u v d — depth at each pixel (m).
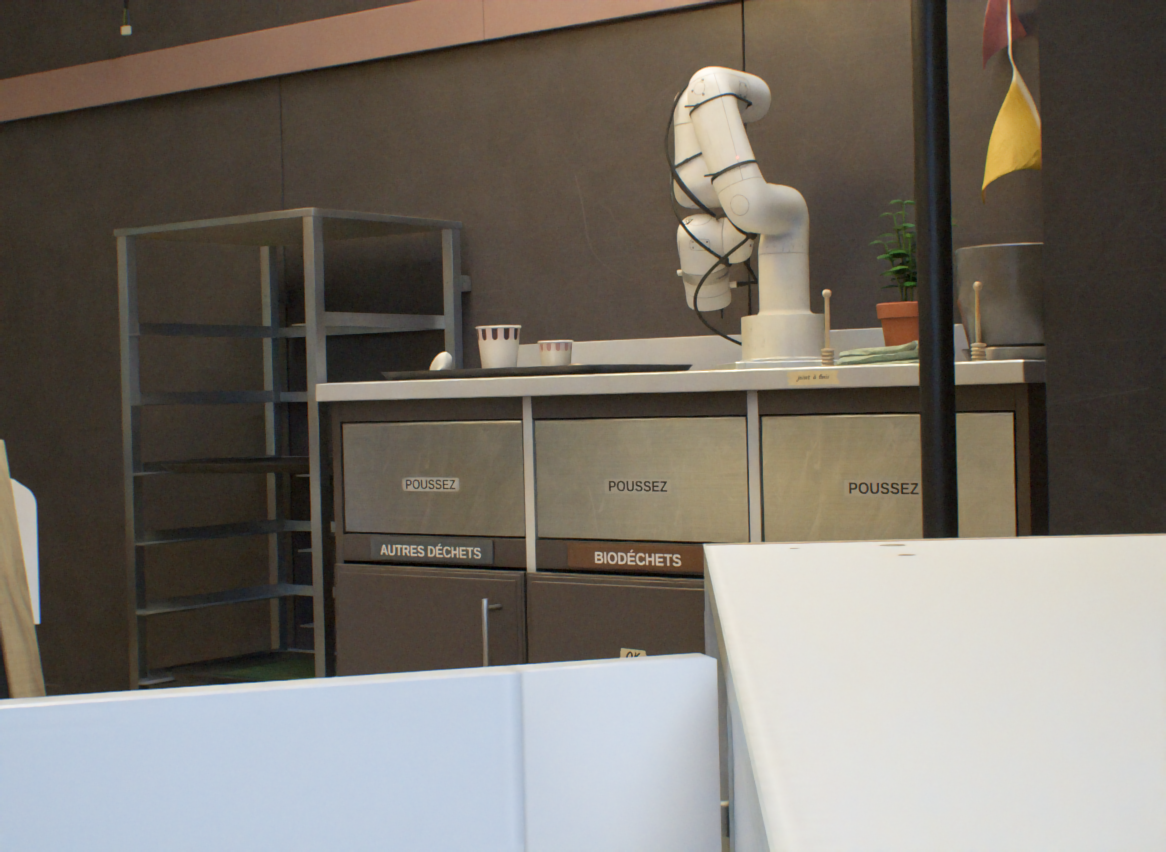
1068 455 1.469
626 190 3.434
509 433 2.944
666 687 0.639
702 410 2.731
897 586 0.832
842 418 2.600
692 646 2.728
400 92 3.746
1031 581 0.839
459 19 3.629
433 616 3.016
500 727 0.622
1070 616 0.708
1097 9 1.445
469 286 3.646
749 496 2.689
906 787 0.410
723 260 3.003
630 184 3.428
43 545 4.438
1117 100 1.438
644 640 2.777
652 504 2.790
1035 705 0.512
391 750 0.611
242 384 4.032
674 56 3.364
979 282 2.547
